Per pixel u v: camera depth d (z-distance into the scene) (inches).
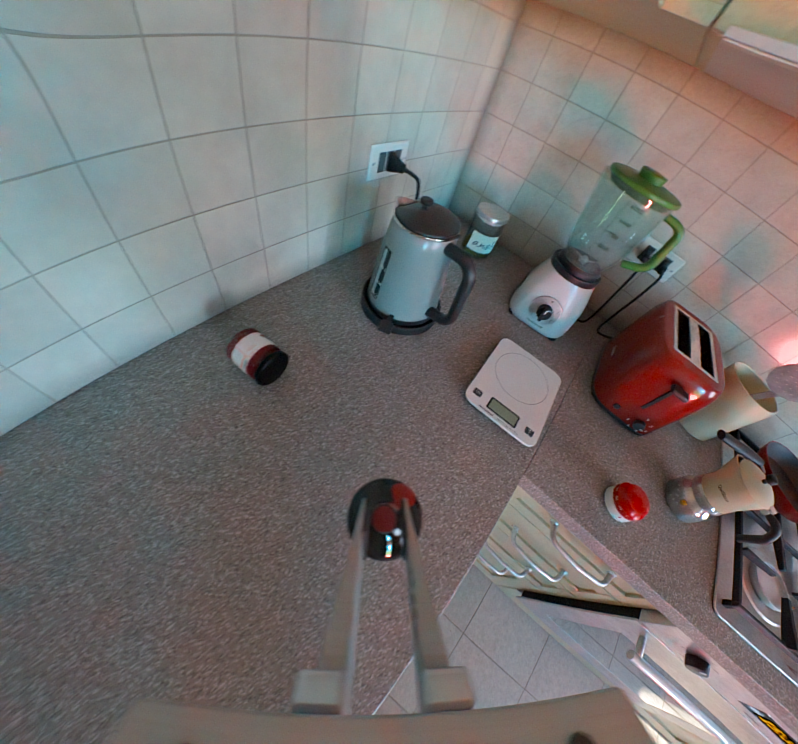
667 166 21.13
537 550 27.10
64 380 14.38
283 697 10.55
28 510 11.63
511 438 20.37
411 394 20.59
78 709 8.63
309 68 13.73
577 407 23.41
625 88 20.03
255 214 17.63
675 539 18.49
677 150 20.08
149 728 2.03
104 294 13.56
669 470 21.88
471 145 31.12
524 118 26.24
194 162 12.96
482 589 44.06
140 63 8.87
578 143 24.57
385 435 18.47
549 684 37.74
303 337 21.25
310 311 22.77
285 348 20.39
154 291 15.73
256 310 21.66
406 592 13.93
